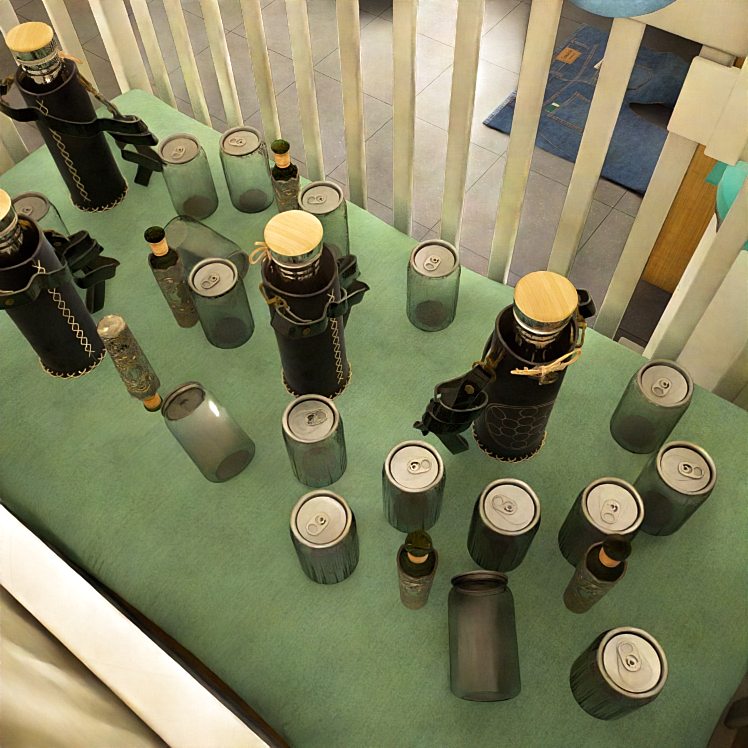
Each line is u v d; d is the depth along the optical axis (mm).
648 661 632
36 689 517
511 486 725
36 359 954
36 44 889
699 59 657
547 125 1836
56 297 835
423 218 1687
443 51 2033
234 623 763
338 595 778
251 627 759
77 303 877
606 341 963
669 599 766
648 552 796
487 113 1885
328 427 766
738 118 657
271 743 803
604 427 880
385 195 1731
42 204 956
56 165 1053
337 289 771
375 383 922
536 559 794
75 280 920
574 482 843
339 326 820
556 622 758
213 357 949
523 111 827
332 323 797
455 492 839
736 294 1007
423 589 699
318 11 2154
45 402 915
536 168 1769
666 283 1540
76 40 1194
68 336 881
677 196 1374
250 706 779
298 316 763
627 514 707
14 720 397
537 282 666
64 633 322
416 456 746
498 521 706
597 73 1947
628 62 708
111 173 1071
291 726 726
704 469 731
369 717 711
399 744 697
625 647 640
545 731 703
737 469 844
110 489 845
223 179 1129
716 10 619
